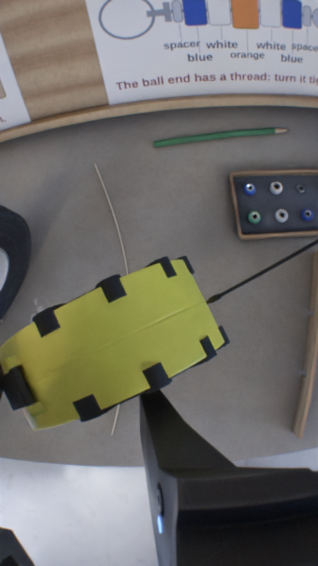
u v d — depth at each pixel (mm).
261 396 334
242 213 353
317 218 344
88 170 384
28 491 381
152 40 300
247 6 257
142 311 95
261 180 355
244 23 276
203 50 309
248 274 350
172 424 84
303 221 345
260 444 327
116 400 90
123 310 94
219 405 338
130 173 378
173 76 338
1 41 280
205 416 338
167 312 97
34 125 371
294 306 341
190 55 315
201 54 313
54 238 378
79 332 93
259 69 324
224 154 369
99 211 376
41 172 391
